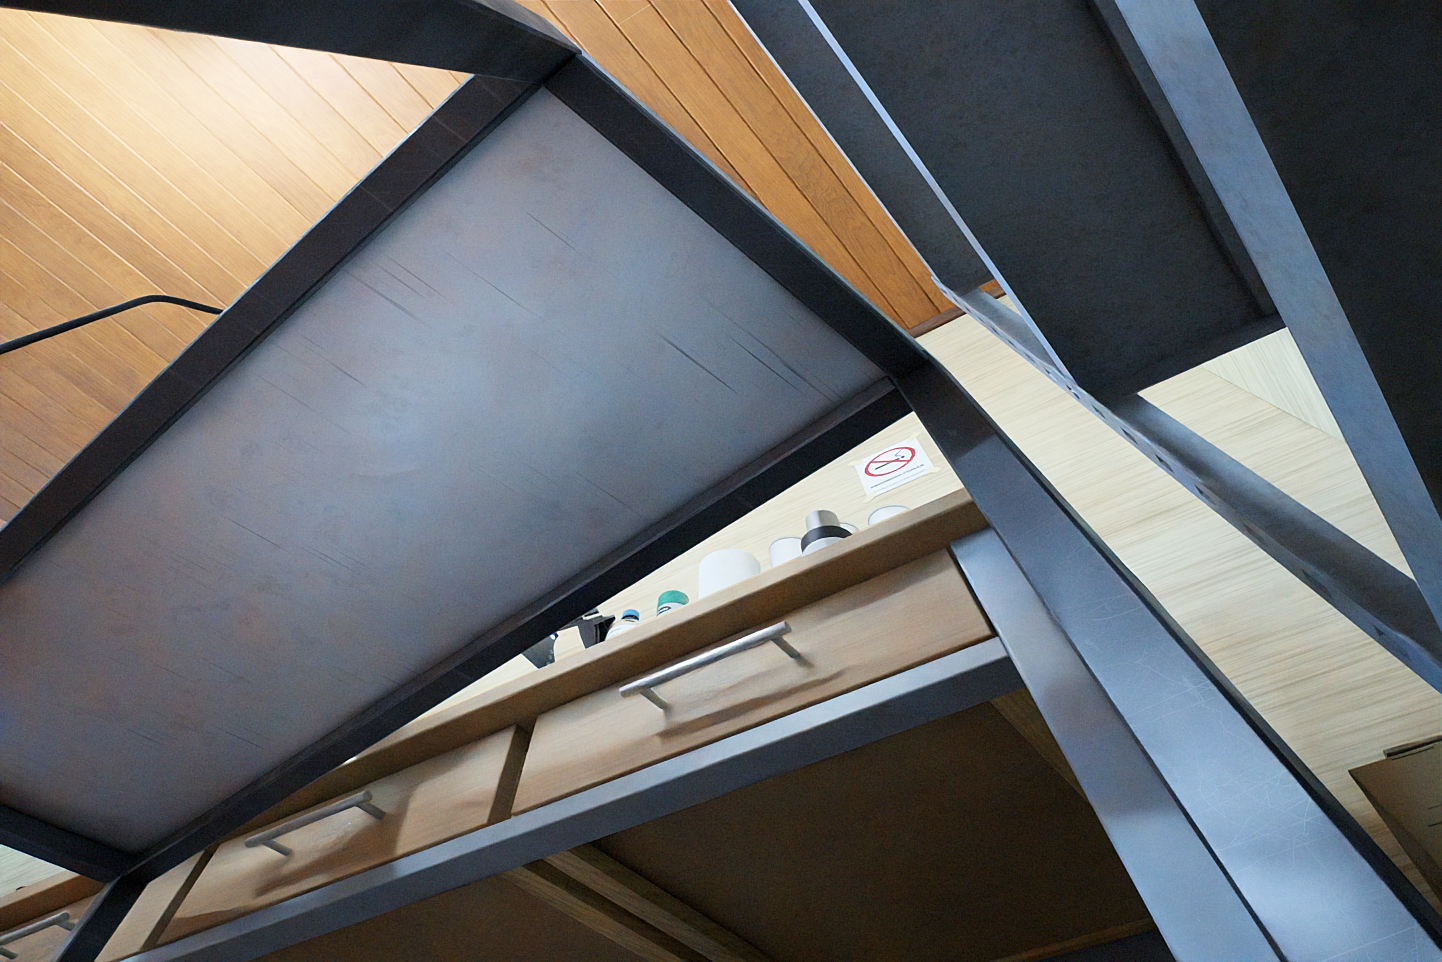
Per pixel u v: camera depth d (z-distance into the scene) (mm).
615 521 553
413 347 486
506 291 468
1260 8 186
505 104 394
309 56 2054
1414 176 206
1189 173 562
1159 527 1244
